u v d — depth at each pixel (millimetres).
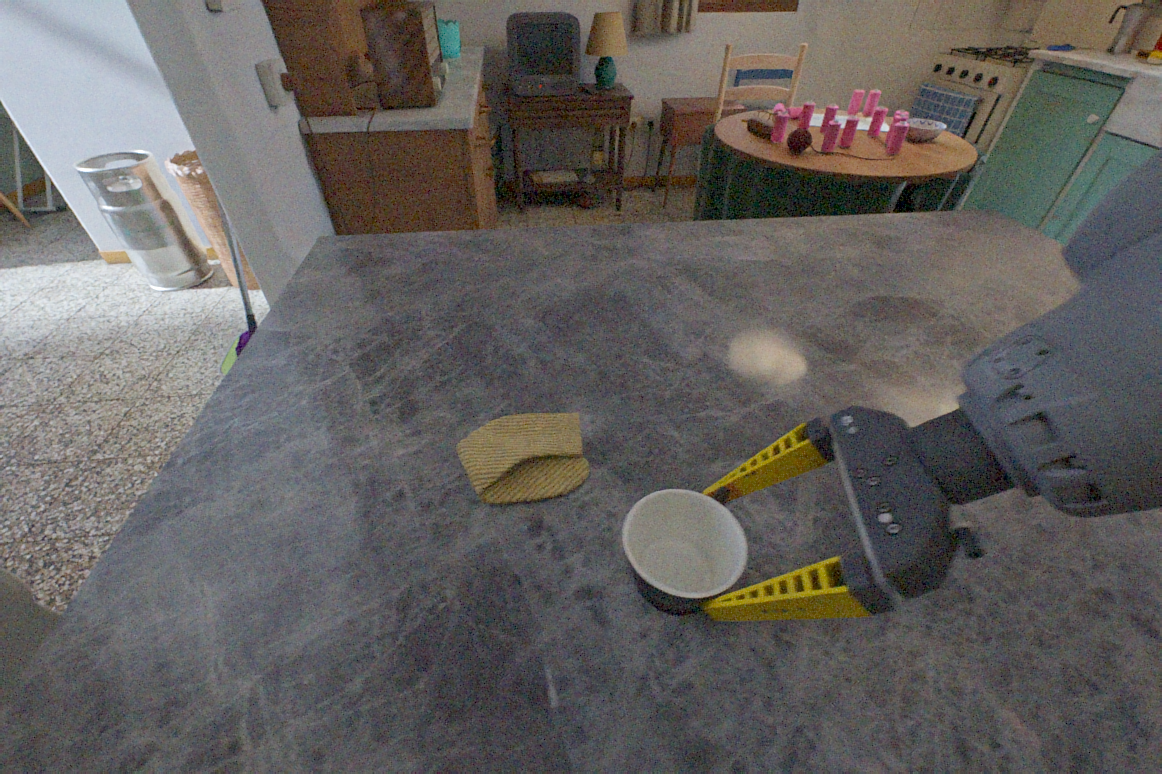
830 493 458
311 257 819
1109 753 305
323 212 1440
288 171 1235
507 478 466
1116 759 302
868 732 315
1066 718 321
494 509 445
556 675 340
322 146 1366
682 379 583
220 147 1020
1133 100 2082
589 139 3380
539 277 768
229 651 352
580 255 825
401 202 1488
